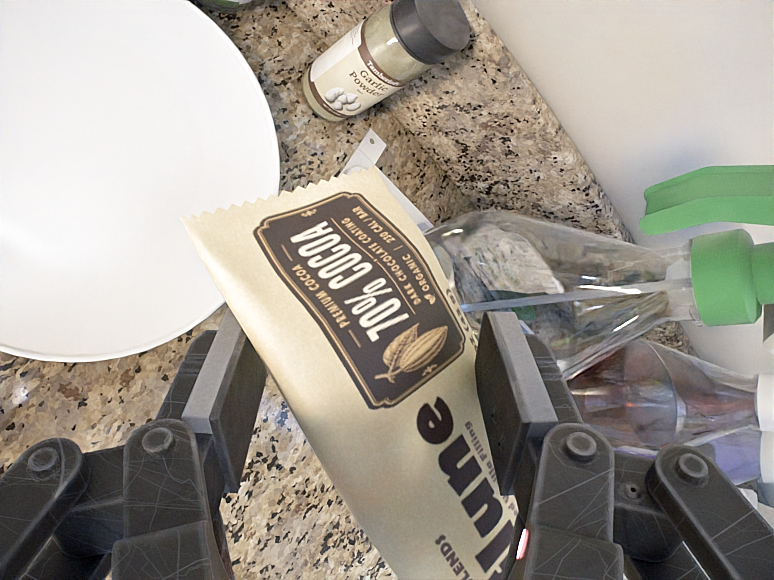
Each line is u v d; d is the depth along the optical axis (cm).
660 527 7.1
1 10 19.2
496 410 10.0
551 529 5.9
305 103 31.5
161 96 24.5
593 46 27.0
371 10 29.2
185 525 5.9
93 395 21.6
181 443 7.5
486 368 11.1
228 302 10.0
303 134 31.1
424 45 24.1
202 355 10.2
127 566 5.2
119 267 22.4
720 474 6.9
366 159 34.2
